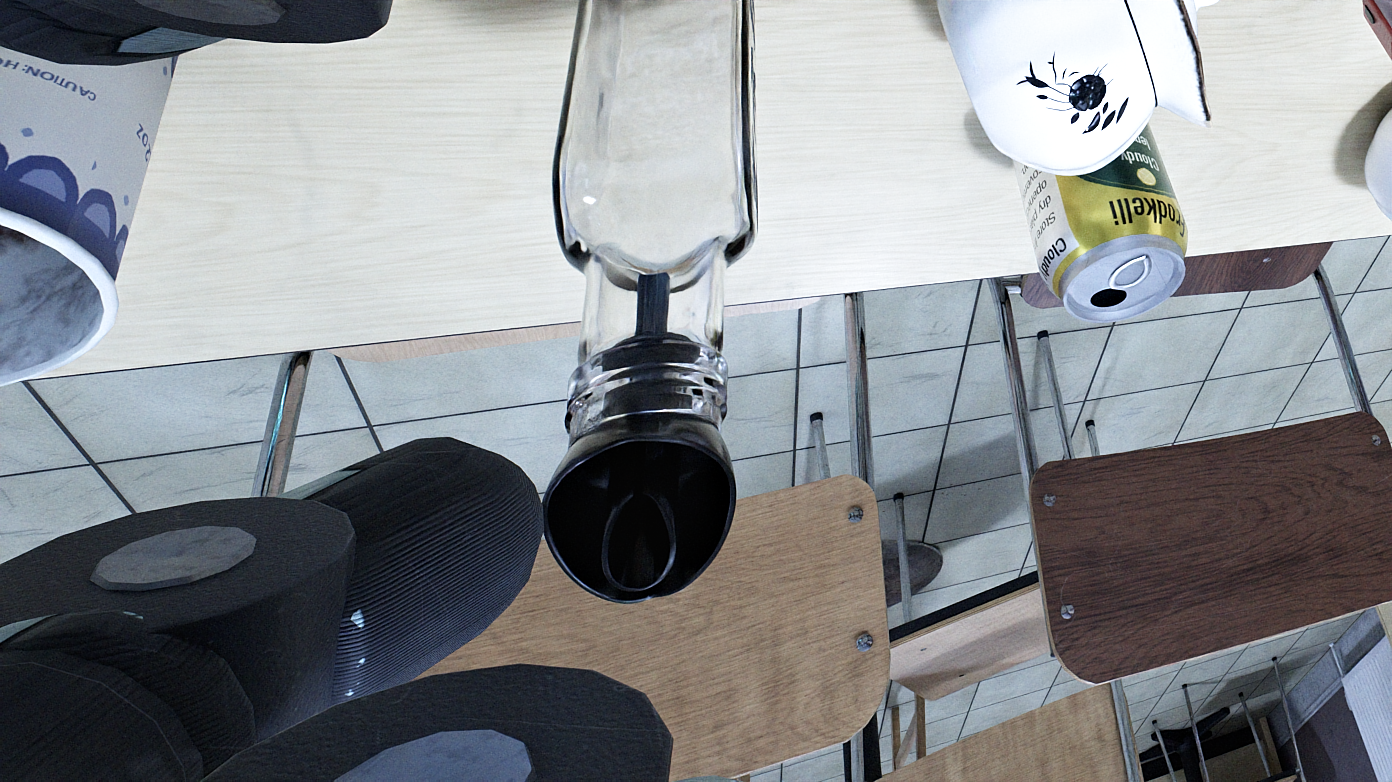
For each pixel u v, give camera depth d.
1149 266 0.426
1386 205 0.584
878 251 0.532
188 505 0.098
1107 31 0.353
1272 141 0.586
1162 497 1.049
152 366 0.422
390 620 0.100
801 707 0.782
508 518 0.114
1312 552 1.080
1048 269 0.420
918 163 0.497
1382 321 2.522
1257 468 1.116
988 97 0.351
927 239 0.539
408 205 0.411
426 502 0.108
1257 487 1.102
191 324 0.414
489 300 0.461
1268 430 1.150
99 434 1.369
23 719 0.071
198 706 0.080
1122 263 0.419
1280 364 2.489
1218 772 5.175
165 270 0.392
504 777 0.054
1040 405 2.214
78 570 0.087
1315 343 2.476
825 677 0.797
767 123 0.446
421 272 0.437
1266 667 4.639
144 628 0.081
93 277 0.262
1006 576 2.818
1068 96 0.347
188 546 0.091
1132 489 1.039
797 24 0.415
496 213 0.429
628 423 0.220
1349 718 4.737
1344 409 2.831
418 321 0.455
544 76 0.391
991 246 0.563
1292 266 1.276
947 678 1.897
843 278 0.537
